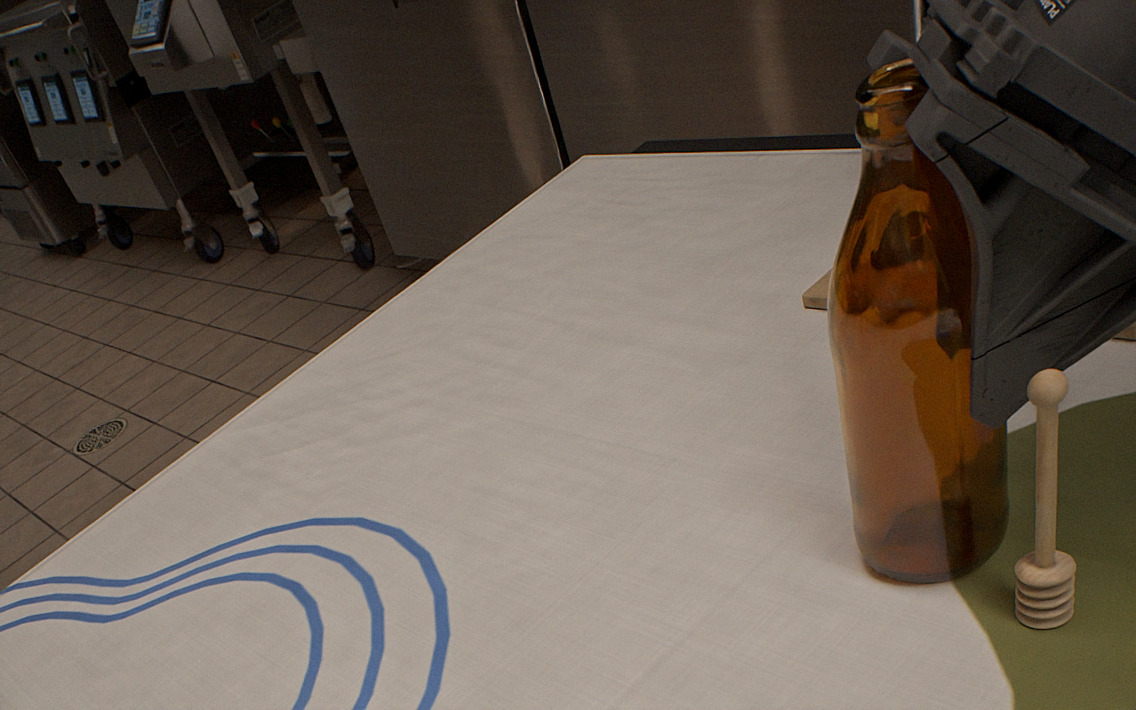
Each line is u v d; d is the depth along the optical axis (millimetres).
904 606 449
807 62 1501
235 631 629
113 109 3306
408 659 549
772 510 524
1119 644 396
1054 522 386
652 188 861
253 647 610
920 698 413
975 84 306
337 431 765
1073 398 500
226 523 729
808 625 461
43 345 3786
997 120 303
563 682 494
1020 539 451
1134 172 346
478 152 2173
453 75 2074
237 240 3799
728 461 566
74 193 4097
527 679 504
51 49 3436
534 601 544
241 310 3255
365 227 3369
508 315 794
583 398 668
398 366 804
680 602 502
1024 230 339
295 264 3373
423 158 2327
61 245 4781
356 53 2257
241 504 741
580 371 694
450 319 829
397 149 2377
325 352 876
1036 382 348
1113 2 304
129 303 3751
